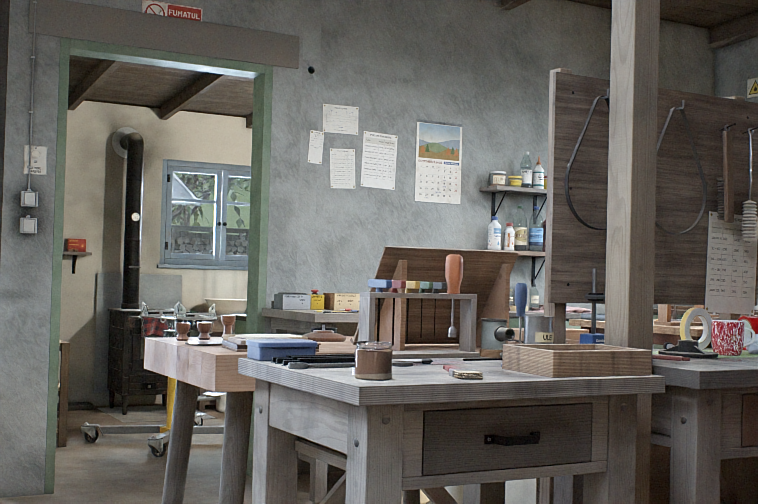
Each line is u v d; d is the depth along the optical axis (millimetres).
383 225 5453
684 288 2923
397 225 5496
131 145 7432
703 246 2961
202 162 8006
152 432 6034
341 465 2101
